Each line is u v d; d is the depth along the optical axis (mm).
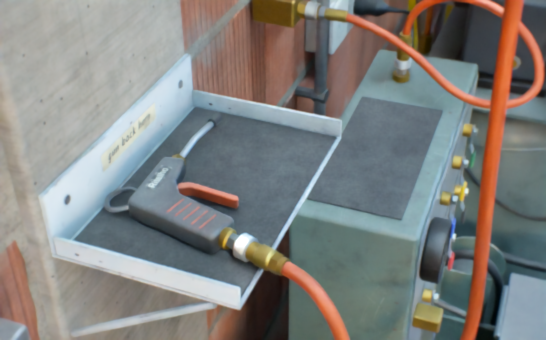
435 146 1028
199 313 1159
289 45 1341
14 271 742
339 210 925
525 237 1586
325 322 1015
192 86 949
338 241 927
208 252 742
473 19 1374
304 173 847
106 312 886
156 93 866
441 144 1032
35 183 706
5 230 713
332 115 1717
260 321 1543
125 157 833
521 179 1495
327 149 883
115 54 783
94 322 865
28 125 678
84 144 766
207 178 841
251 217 788
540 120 1346
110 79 785
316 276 973
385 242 902
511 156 1465
